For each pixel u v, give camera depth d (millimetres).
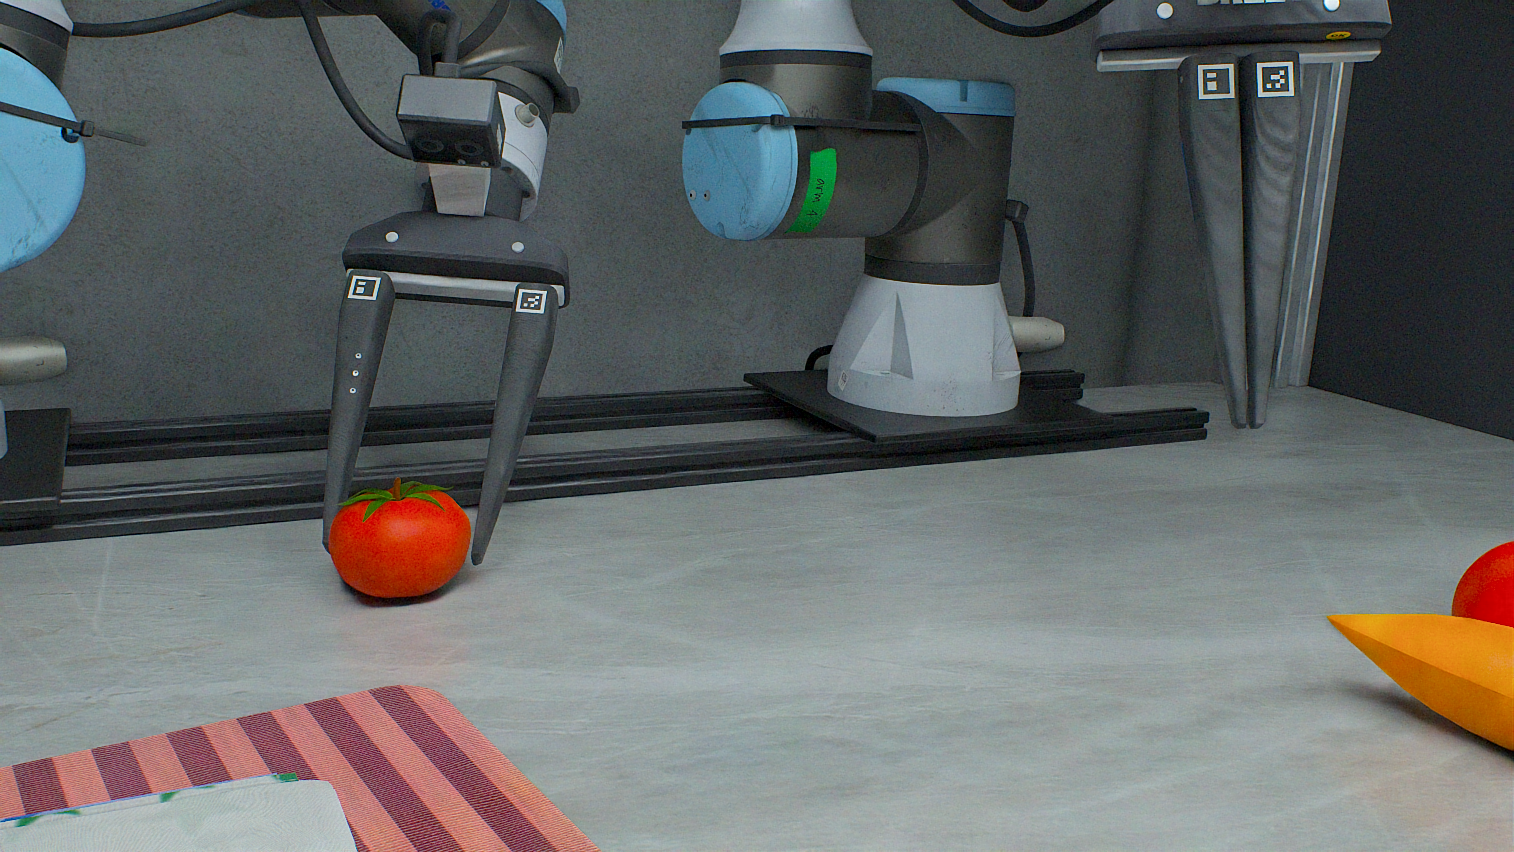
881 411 817
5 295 1285
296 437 758
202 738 414
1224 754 444
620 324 1588
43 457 630
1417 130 997
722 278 1635
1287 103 478
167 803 352
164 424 725
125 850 329
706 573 594
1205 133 483
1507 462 876
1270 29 475
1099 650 528
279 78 1351
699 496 711
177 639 494
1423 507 757
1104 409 978
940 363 807
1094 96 1824
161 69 1300
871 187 750
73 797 375
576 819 385
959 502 723
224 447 739
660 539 638
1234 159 482
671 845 374
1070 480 779
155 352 1361
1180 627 556
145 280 1340
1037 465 809
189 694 450
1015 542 659
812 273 1690
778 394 866
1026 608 570
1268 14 474
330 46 1366
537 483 690
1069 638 539
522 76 669
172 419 737
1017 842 384
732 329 1658
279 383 1425
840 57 720
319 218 1403
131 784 384
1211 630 554
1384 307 1036
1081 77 1806
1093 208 1870
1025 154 1795
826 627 539
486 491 567
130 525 602
